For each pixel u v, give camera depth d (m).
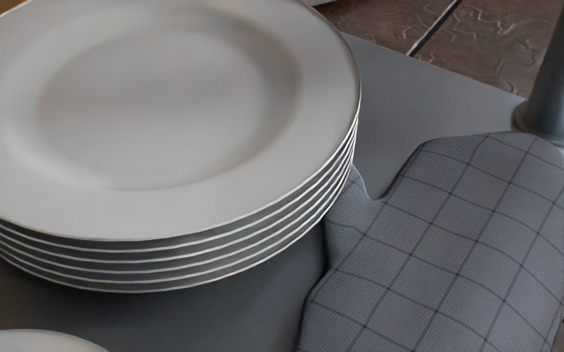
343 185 0.416
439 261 0.394
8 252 0.364
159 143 0.399
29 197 0.349
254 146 0.392
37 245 0.347
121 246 0.336
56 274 0.367
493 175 0.441
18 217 0.337
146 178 0.379
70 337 0.305
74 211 0.343
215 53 0.464
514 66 0.949
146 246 0.336
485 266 0.388
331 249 0.404
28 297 0.385
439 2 1.068
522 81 0.924
